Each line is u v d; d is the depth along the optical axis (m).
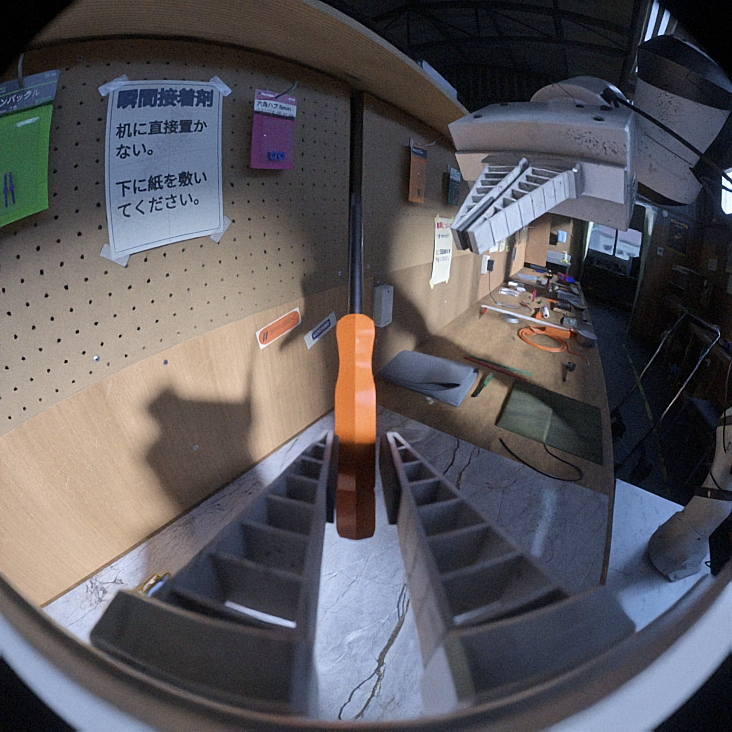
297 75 0.296
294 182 0.388
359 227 0.111
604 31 0.807
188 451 0.379
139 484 0.314
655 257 2.690
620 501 0.535
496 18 1.447
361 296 0.105
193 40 0.163
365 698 0.176
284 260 0.430
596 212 0.119
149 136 0.197
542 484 0.448
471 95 3.255
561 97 0.126
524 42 1.290
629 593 0.313
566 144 0.101
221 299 0.364
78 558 0.221
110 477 0.274
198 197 0.281
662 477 1.147
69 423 0.220
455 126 0.142
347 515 0.084
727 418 0.267
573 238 3.461
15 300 0.139
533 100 0.146
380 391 0.715
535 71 2.391
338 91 0.367
